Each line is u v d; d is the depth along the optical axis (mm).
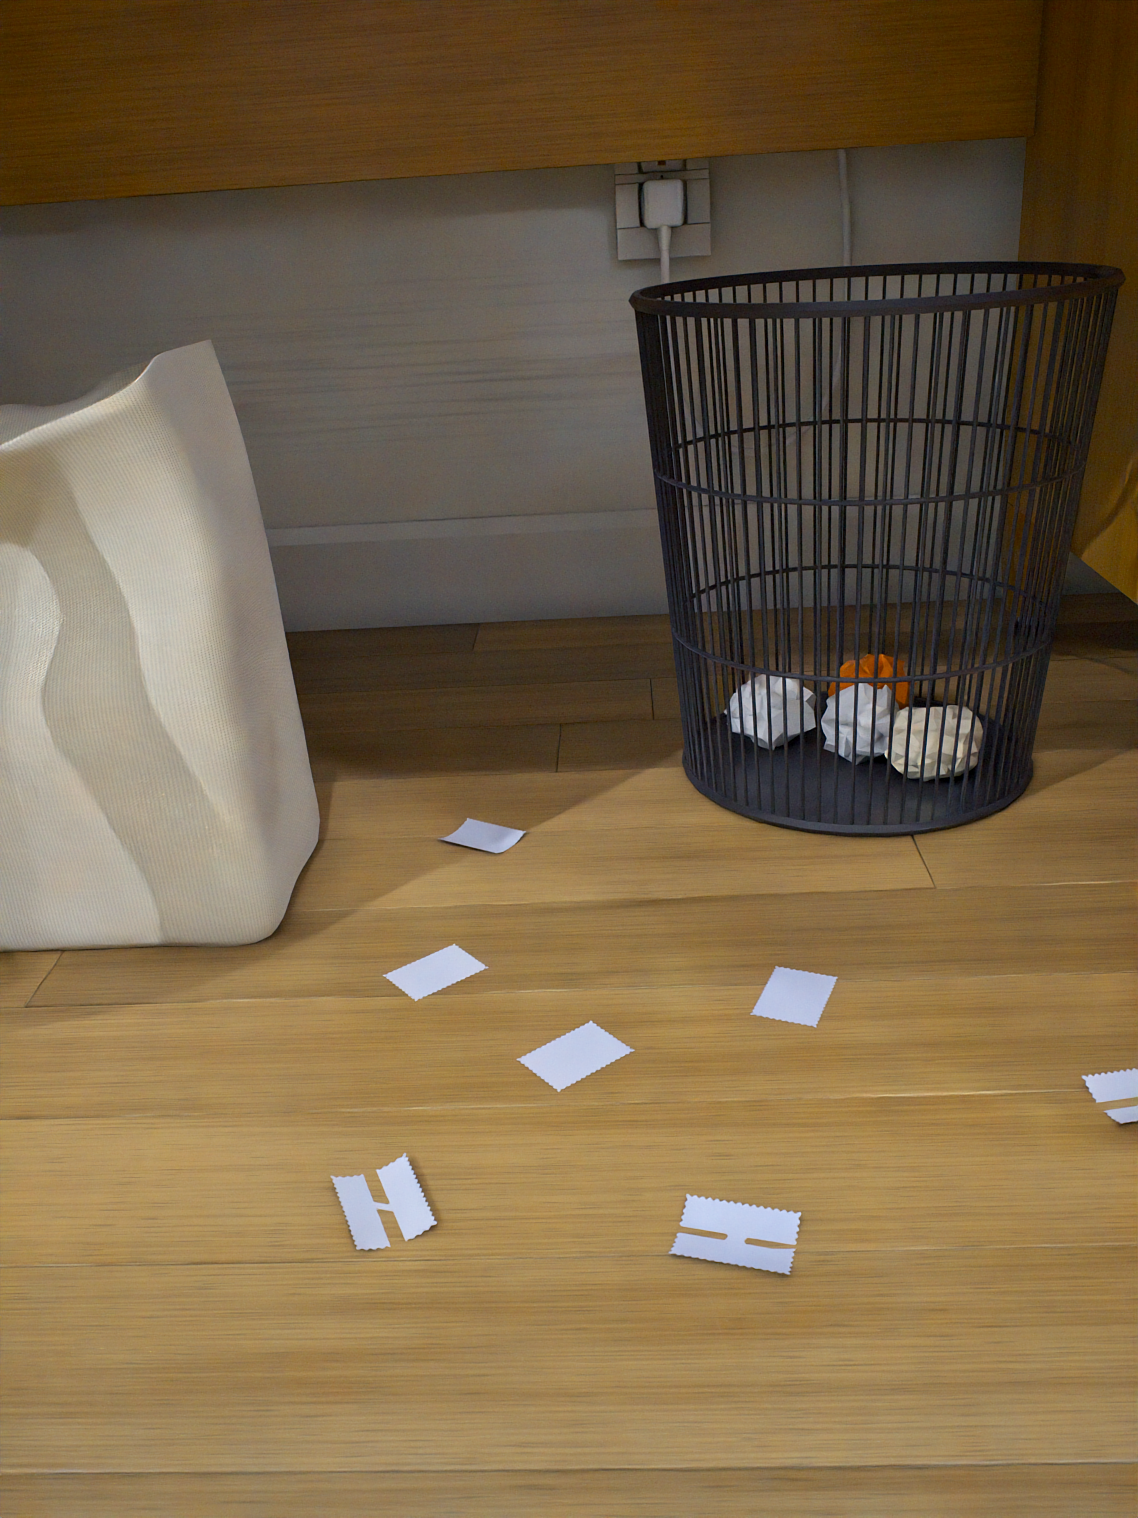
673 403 802
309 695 1003
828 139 901
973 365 1053
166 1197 499
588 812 785
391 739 911
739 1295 438
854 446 1083
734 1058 557
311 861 749
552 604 1138
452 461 1100
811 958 624
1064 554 711
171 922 655
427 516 1120
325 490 1114
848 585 1122
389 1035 587
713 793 783
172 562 593
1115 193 755
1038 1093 523
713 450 1088
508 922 672
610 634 1095
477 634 1124
